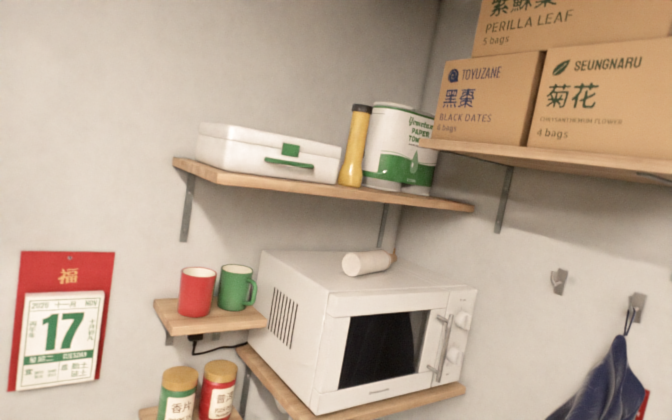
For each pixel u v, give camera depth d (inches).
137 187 38.42
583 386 36.09
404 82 53.84
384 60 51.45
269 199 46.13
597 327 37.49
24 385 35.37
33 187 34.05
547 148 30.48
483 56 35.92
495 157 36.10
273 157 34.87
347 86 49.14
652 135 25.60
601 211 37.94
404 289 40.67
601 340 37.17
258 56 42.55
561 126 29.82
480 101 35.56
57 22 32.99
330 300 35.21
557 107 30.13
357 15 48.16
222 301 40.98
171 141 39.35
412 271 48.00
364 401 38.54
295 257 44.94
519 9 33.59
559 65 30.24
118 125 36.66
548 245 41.43
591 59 28.60
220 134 33.70
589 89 28.56
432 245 52.80
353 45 48.59
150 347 41.72
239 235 44.91
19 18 31.66
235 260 45.17
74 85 34.35
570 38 30.25
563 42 30.62
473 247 48.11
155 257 40.44
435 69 54.64
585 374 37.97
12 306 34.70
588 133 28.41
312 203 49.35
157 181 39.30
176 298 42.00
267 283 43.98
